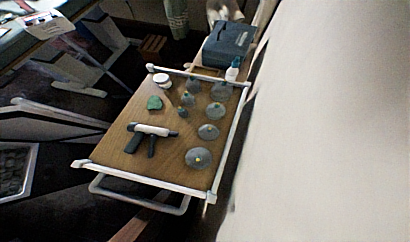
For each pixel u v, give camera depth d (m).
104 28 1.193
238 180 0.274
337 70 0.123
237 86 0.417
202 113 0.382
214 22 1.028
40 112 0.362
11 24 0.649
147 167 0.321
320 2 0.211
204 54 0.532
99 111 1.242
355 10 0.129
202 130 0.361
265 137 0.223
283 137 0.170
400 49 0.080
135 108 0.385
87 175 0.803
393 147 0.067
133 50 1.569
